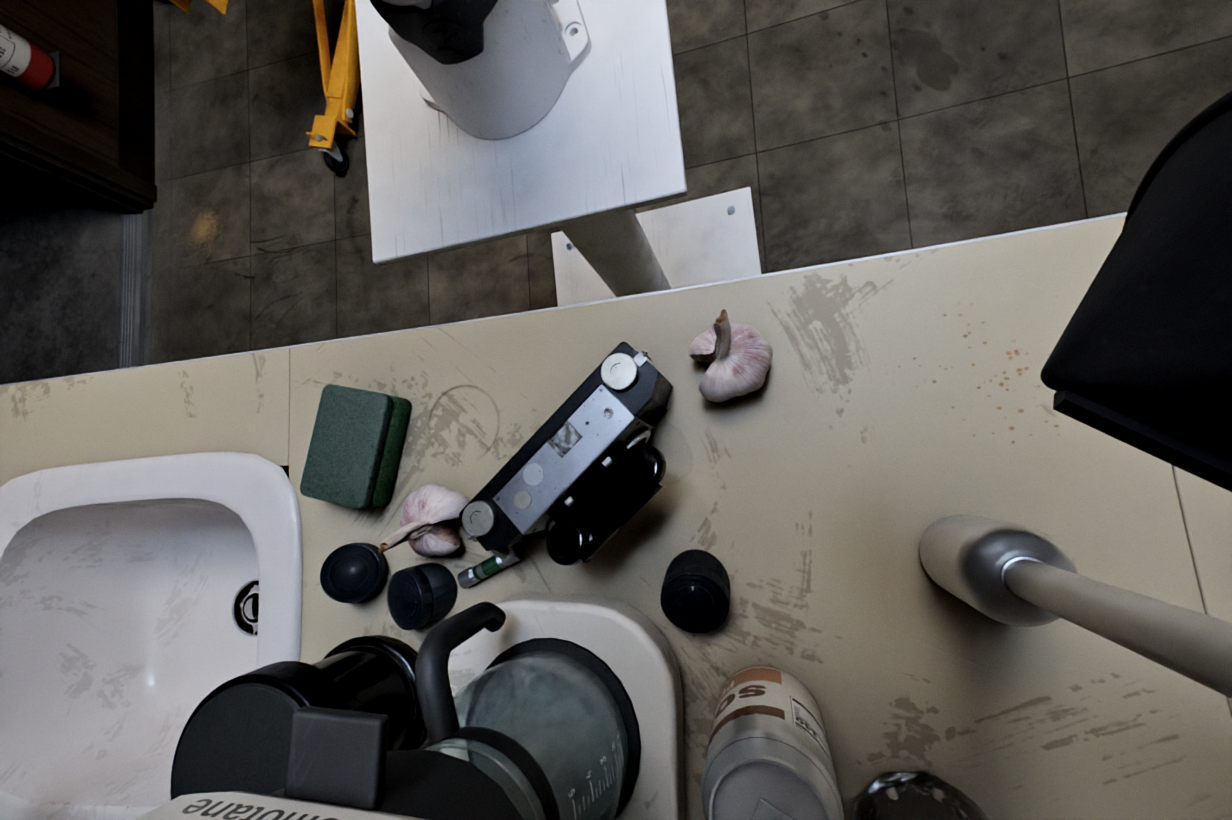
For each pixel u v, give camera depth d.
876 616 0.360
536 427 0.437
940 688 0.347
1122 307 0.108
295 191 1.701
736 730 0.279
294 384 0.504
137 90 1.841
